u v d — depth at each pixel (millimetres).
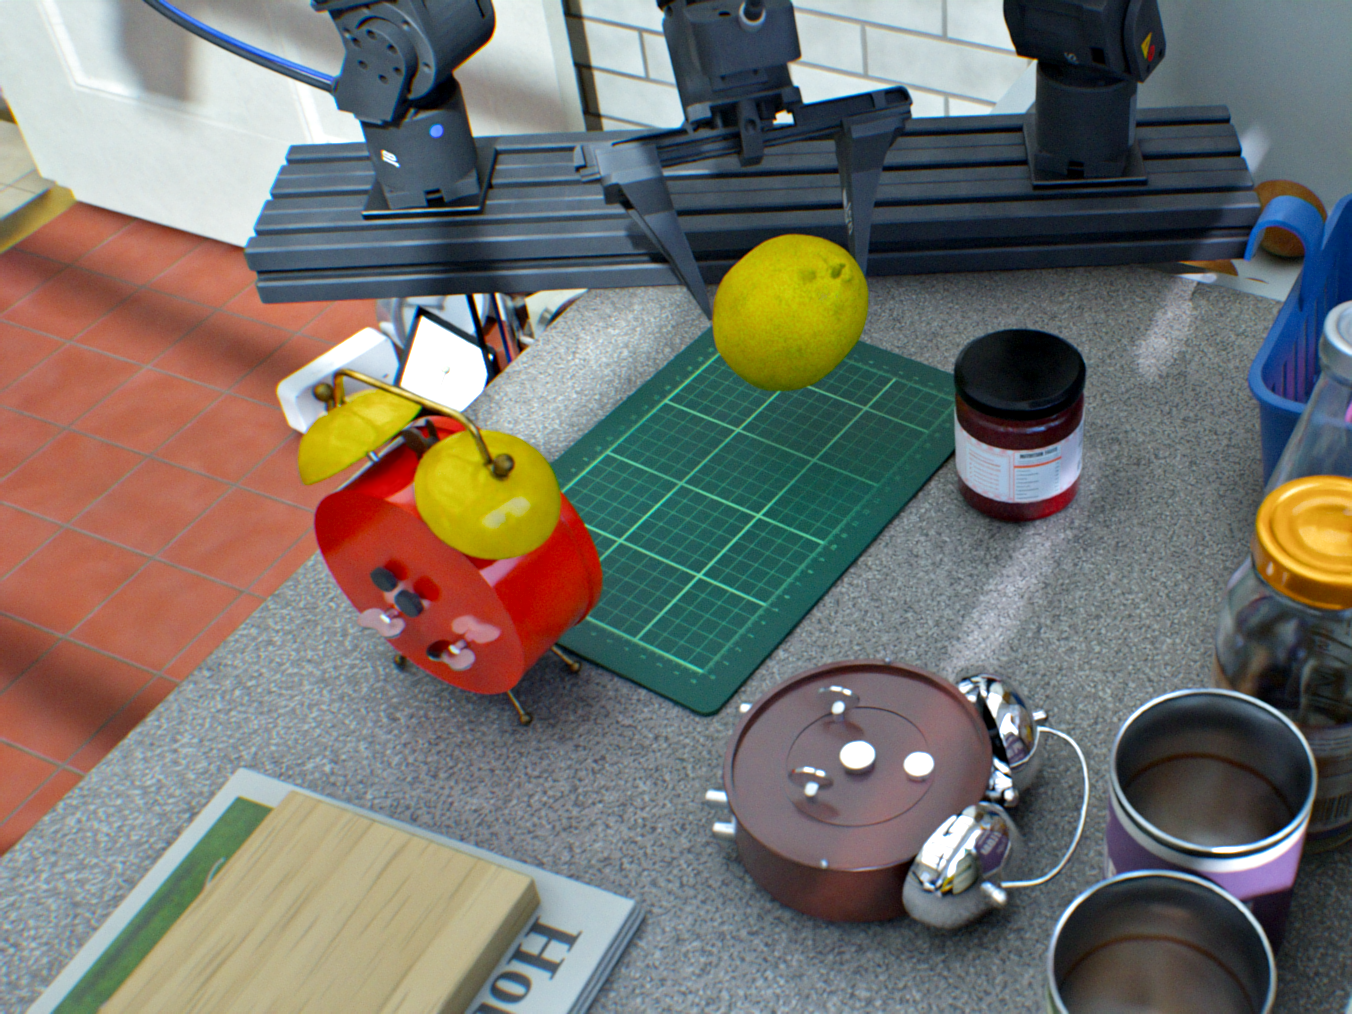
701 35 739
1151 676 779
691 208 999
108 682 1988
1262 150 1618
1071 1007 605
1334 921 682
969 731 704
